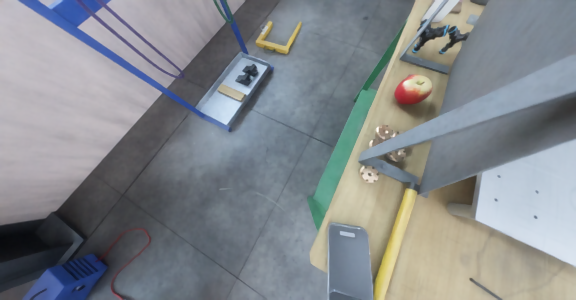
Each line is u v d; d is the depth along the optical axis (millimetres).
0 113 759
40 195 1002
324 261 268
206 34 1522
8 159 837
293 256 945
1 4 655
